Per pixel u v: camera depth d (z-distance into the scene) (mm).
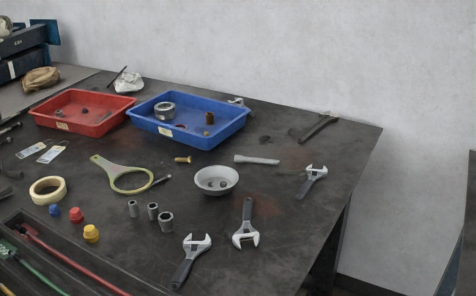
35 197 945
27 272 762
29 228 880
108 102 1440
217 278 763
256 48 1458
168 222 858
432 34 1113
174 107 1336
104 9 1743
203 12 1494
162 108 1362
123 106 1417
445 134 1241
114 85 1640
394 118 1314
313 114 1378
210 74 1623
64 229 882
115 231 880
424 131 1277
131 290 735
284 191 1002
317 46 1334
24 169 1105
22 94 1622
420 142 1303
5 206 952
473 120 1166
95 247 834
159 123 1214
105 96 1434
